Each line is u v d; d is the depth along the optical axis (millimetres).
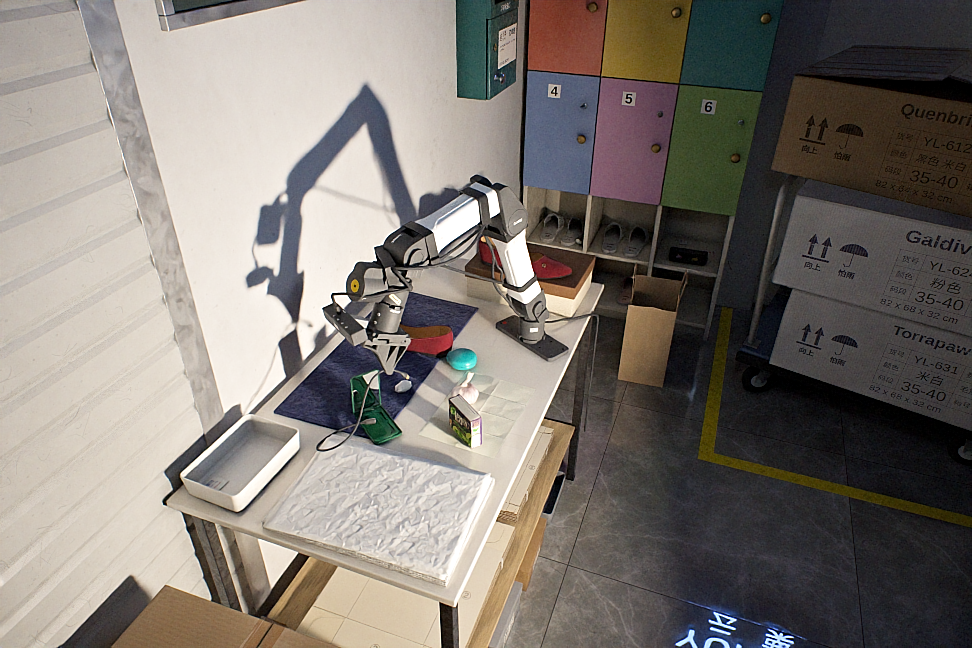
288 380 1539
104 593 1132
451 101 2083
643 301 2793
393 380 1509
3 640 968
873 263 2106
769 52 2301
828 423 2520
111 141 969
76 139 917
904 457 2372
